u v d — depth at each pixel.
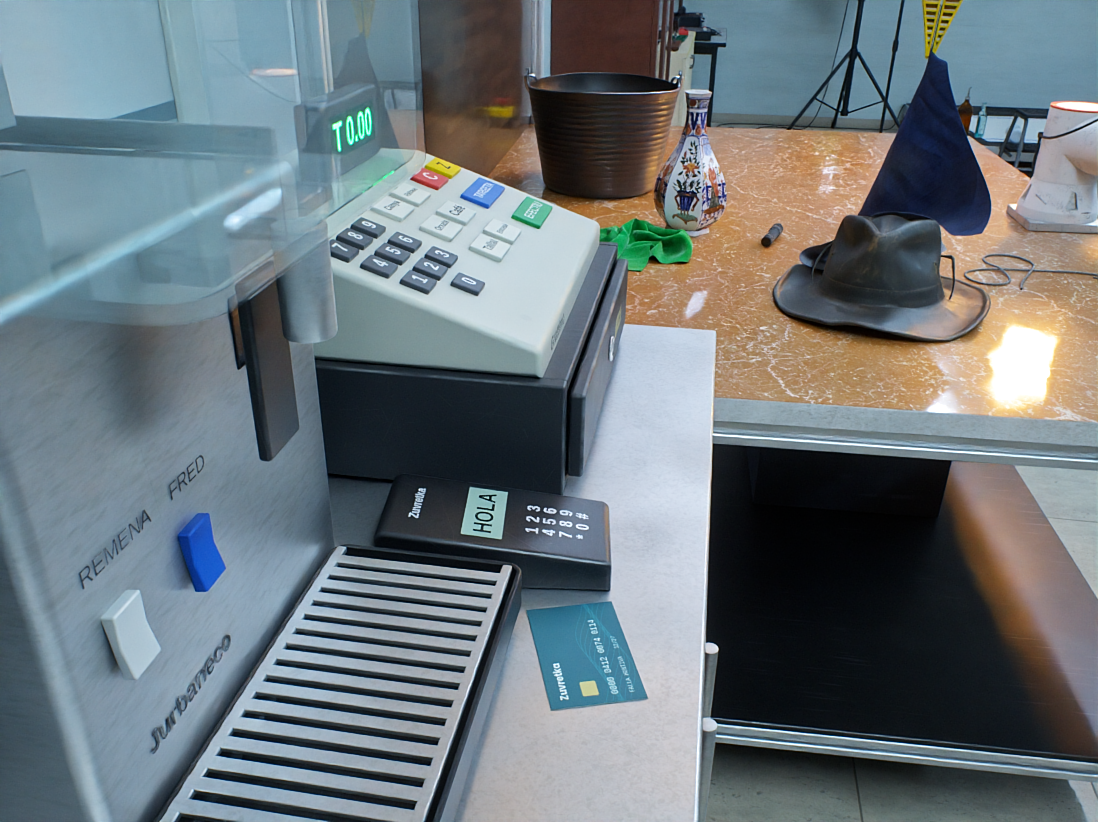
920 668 1.532
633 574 0.612
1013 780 1.619
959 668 1.533
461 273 0.699
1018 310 1.465
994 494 2.016
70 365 0.317
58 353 0.311
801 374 1.241
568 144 1.998
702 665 0.537
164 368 0.374
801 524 1.905
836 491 1.934
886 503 1.932
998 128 6.108
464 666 0.474
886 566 1.780
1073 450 1.157
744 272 1.617
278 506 0.492
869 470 1.903
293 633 0.497
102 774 0.357
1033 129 6.089
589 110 1.937
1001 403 1.170
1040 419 1.135
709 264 1.654
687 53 4.463
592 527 0.619
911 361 1.283
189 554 0.399
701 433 0.787
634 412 0.821
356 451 0.698
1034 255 1.722
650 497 0.697
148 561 0.375
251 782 0.440
